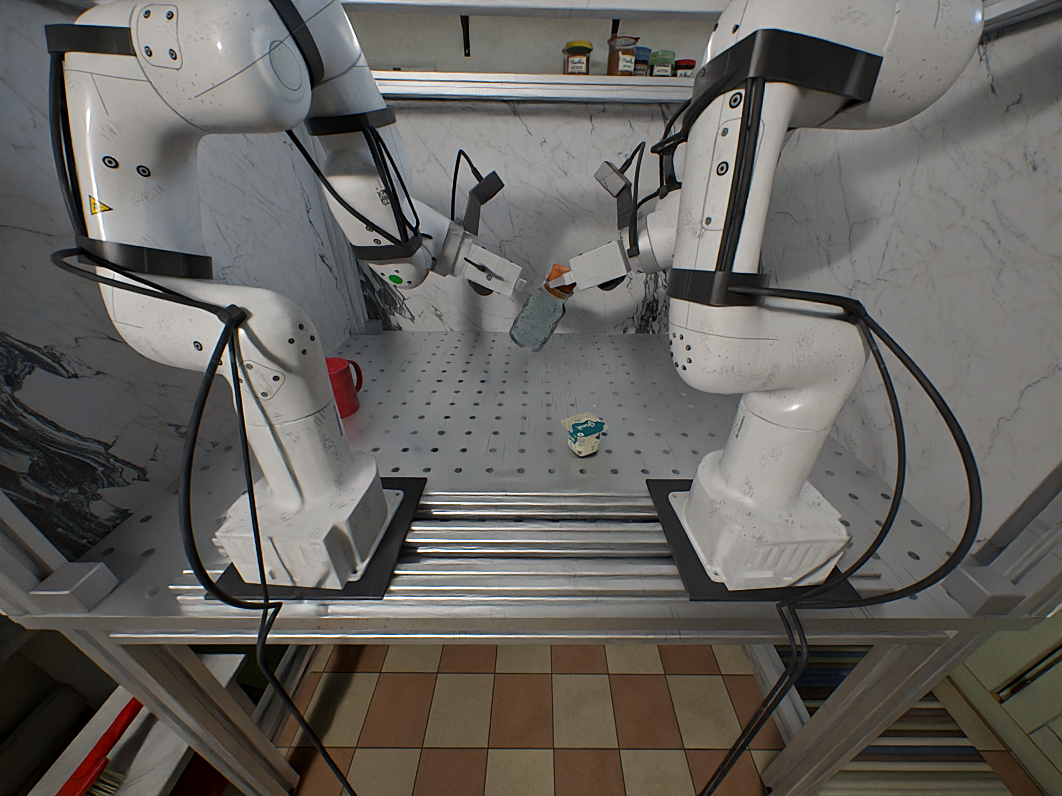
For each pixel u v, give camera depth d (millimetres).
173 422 563
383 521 444
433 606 403
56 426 425
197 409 241
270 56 262
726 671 990
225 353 295
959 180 488
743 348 275
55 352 423
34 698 744
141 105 282
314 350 334
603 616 397
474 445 652
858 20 212
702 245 264
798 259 785
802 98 229
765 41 206
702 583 392
